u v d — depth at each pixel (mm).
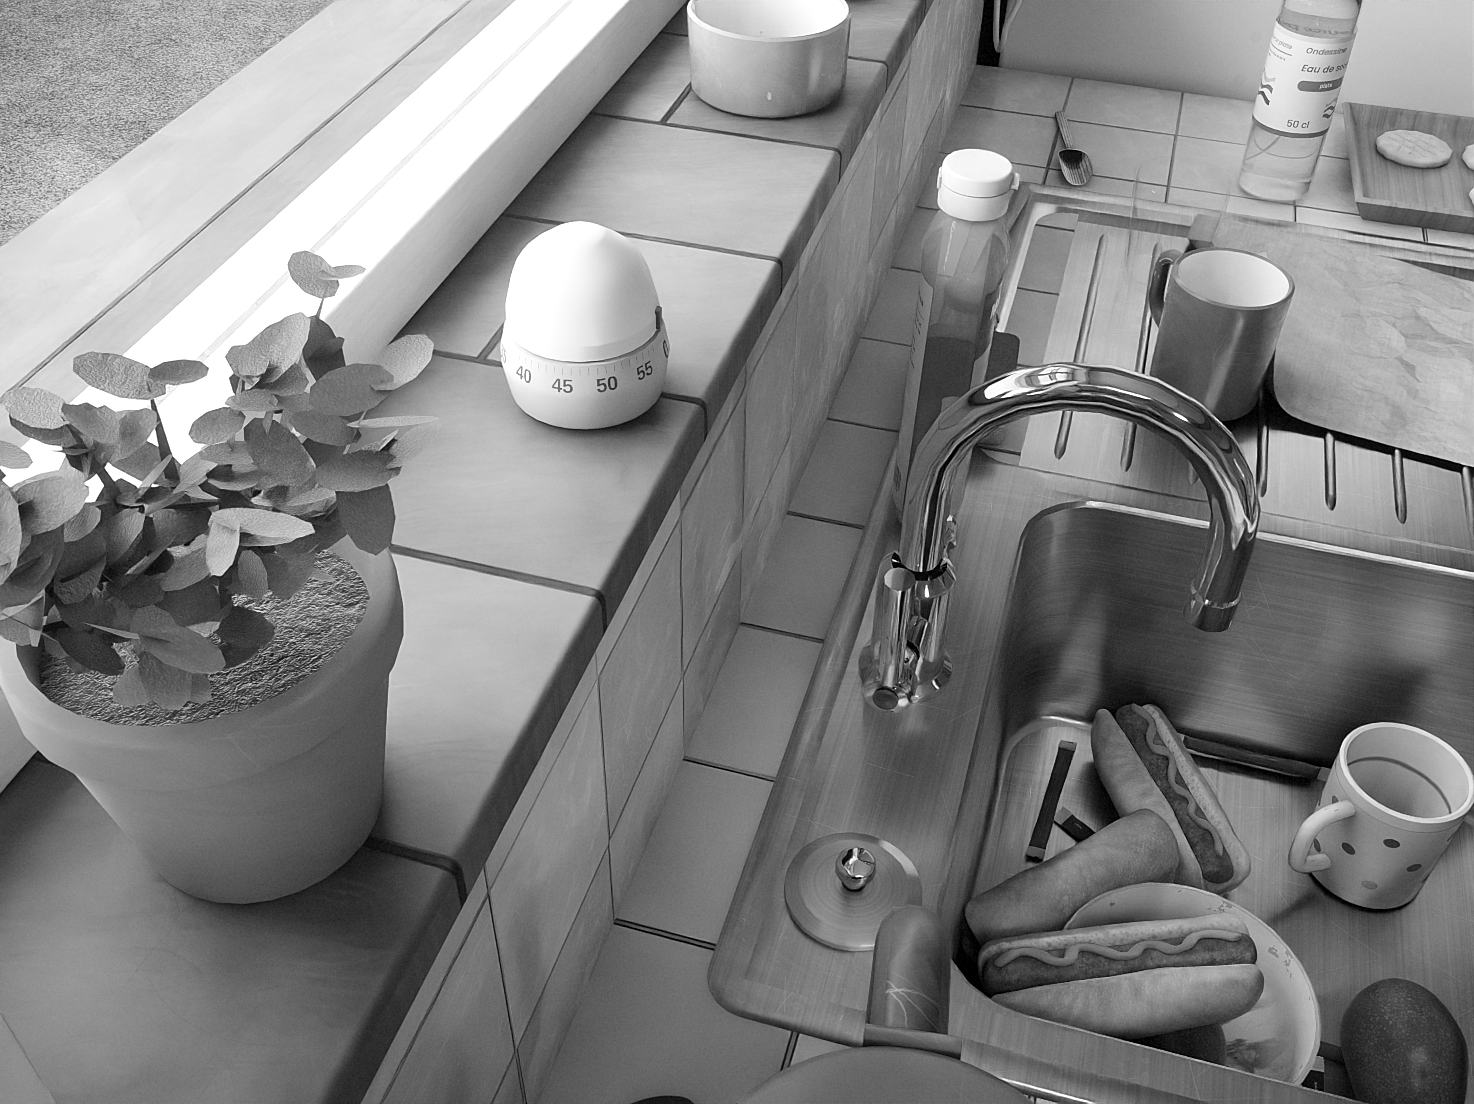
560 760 557
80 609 333
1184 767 972
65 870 411
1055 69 1459
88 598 337
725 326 630
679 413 581
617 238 548
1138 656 1004
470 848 423
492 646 481
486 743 449
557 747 550
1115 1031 761
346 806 394
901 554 760
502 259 669
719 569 767
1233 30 1386
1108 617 991
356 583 396
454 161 655
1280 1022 838
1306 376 1059
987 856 963
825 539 911
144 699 332
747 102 777
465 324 627
